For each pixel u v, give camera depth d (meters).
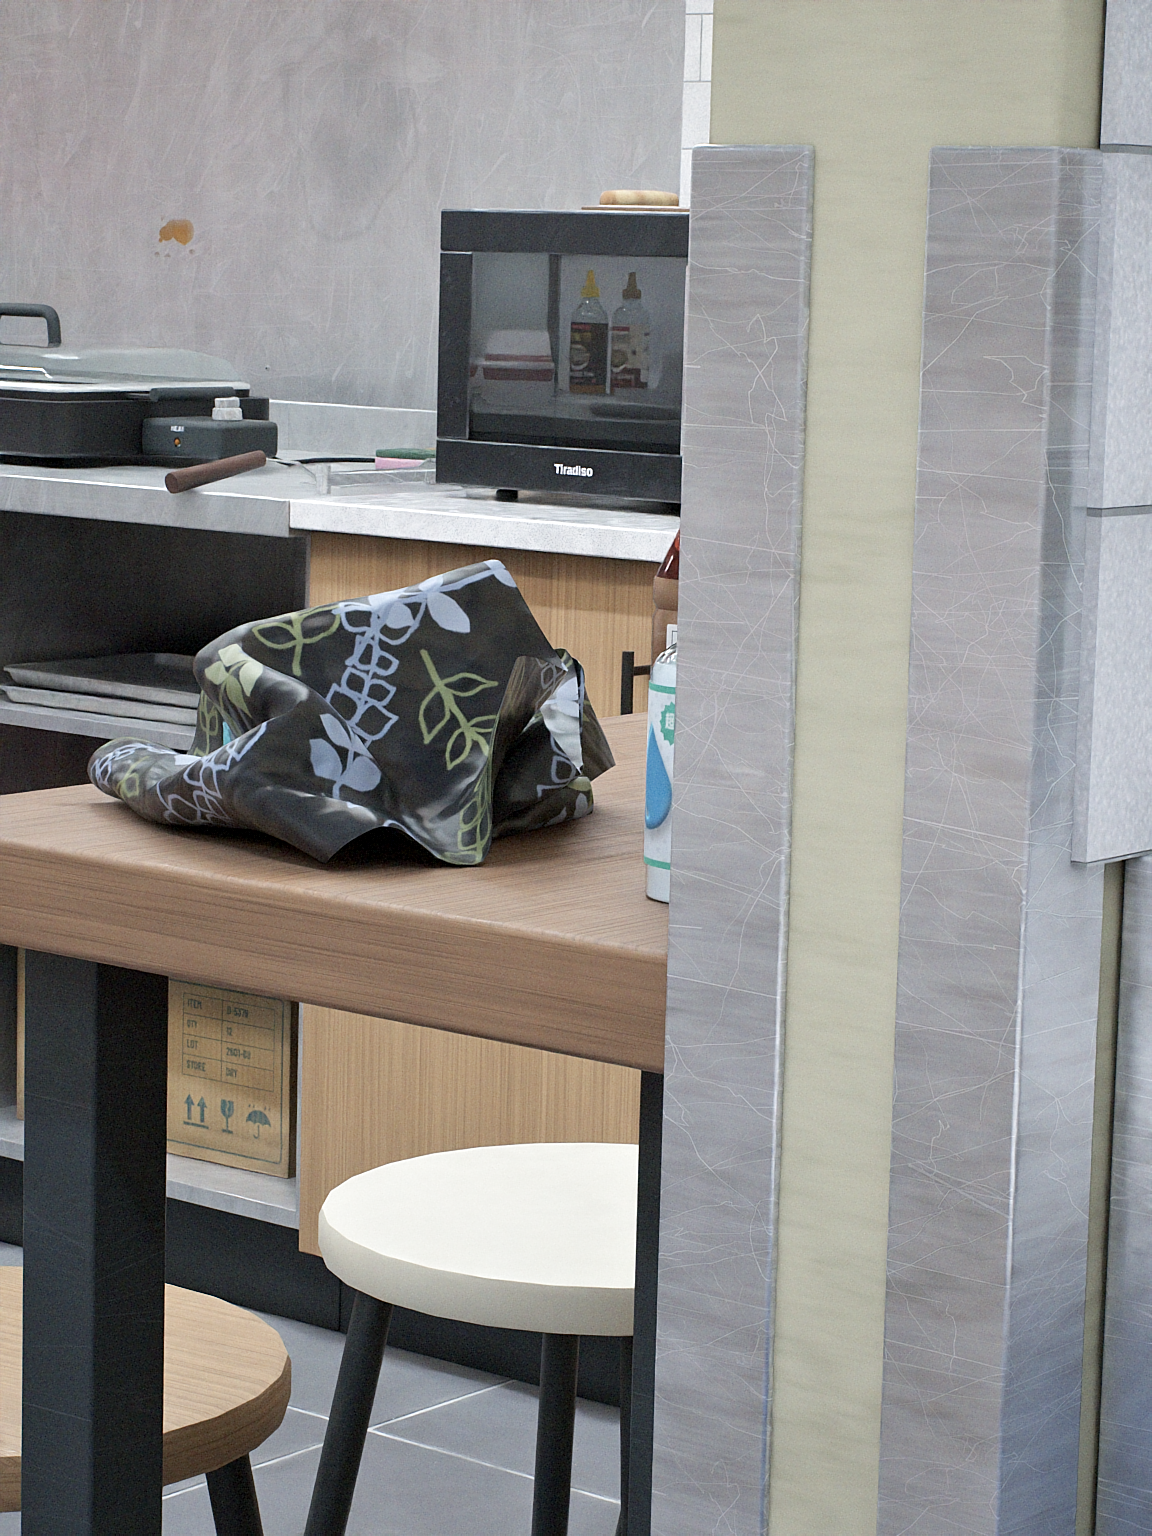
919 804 1.081
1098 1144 1.113
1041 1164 1.083
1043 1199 1.086
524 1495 3.585
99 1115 1.446
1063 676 1.064
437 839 1.373
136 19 4.870
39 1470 1.482
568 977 1.225
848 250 1.083
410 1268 1.959
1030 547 1.050
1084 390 1.057
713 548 1.119
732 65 1.102
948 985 1.080
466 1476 3.635
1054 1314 1.097
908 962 1.088
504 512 3.787
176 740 4.130
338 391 4.709
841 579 1.095
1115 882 1.104
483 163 4.530
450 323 3.944
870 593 1.089
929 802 1.079
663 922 1.253
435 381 4.608
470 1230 2.019
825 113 1.083
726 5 1.102
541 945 1.231
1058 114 1.038
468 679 1.420
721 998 1.132
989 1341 1.083
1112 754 1.080
